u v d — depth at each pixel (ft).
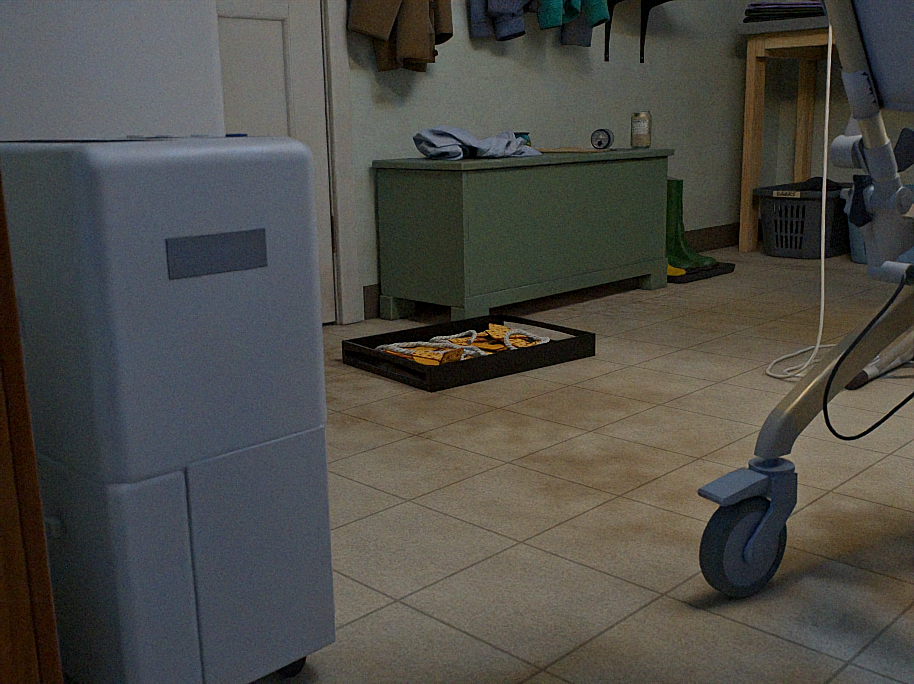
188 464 2.893
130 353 2.709
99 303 2.641
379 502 4.963
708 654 3.504
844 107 14.091
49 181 2.661
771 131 14.688
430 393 6.922
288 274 3.047
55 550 3.089
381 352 7.372
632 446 5.725
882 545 4.354
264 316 3.006
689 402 6.577
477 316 8.858
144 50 4.264
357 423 6.269
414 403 6.686
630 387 6.970
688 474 5.262
